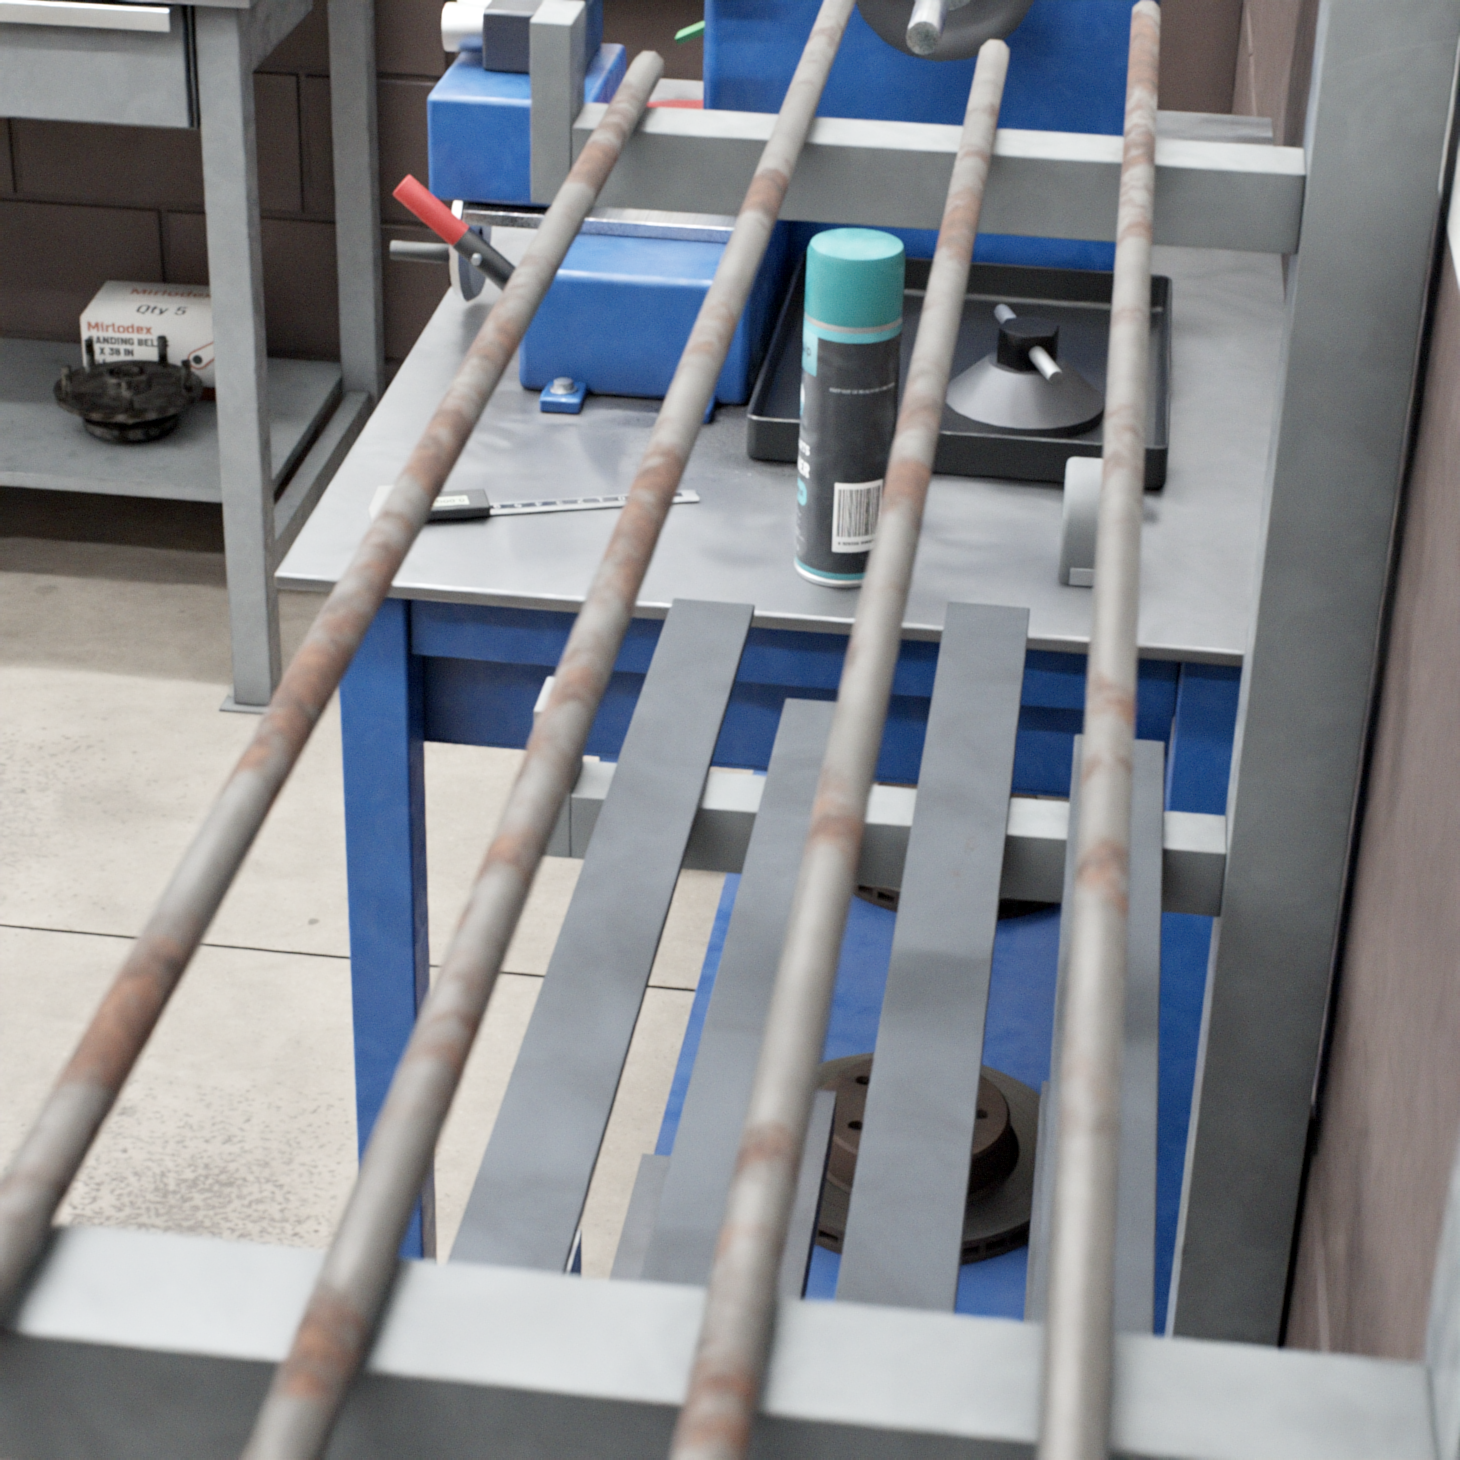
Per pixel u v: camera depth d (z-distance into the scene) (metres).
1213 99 3.980
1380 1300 1.353
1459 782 1.238
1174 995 2.192
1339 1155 1.578
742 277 1.270
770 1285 0.697
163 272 4.290
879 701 0.946
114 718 3.797
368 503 2.205
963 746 1.708
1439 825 1.289
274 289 4.276
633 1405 0.681
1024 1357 0.695
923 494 1.086
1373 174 1.435
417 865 2.243
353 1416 0.694
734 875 3.100
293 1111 3.084
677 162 1.487
